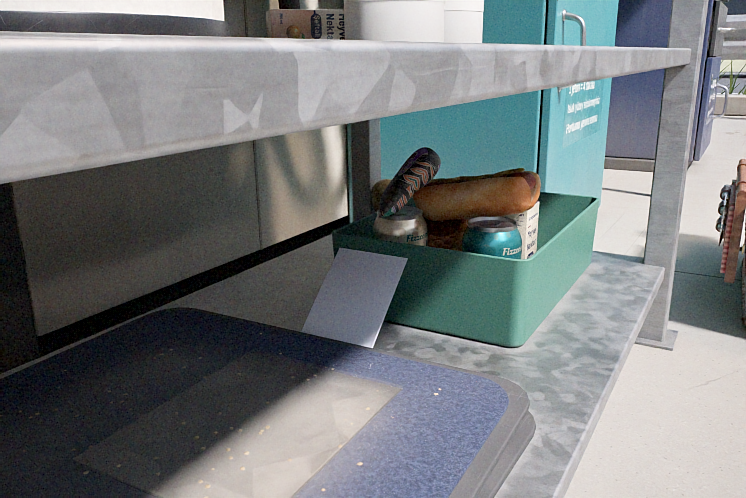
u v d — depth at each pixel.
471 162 1.311
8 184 0.804
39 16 0.239
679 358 0.912
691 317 1.052
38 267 0.853
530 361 0.647
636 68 0.498
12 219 0.813
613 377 0.618
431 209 0.757
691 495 0.630
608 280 0.874
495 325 0.674
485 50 0.227
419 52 0.184
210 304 0.810
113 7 0.260
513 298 0.654
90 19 0.249
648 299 0.806
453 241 0.780
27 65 0.087
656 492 0.635
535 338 0.699
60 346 0.979
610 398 0.809
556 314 0.763
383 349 0.679
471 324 0.688
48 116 0.090
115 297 0.966
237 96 0.122
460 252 0.669
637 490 0.639
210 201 1.111
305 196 1.349
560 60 0.311
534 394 0.585
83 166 0.097
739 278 1.229
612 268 0.923
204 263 1.118
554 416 0.549
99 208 0.921
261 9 1.158
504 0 1.196
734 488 0.639
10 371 0.642
